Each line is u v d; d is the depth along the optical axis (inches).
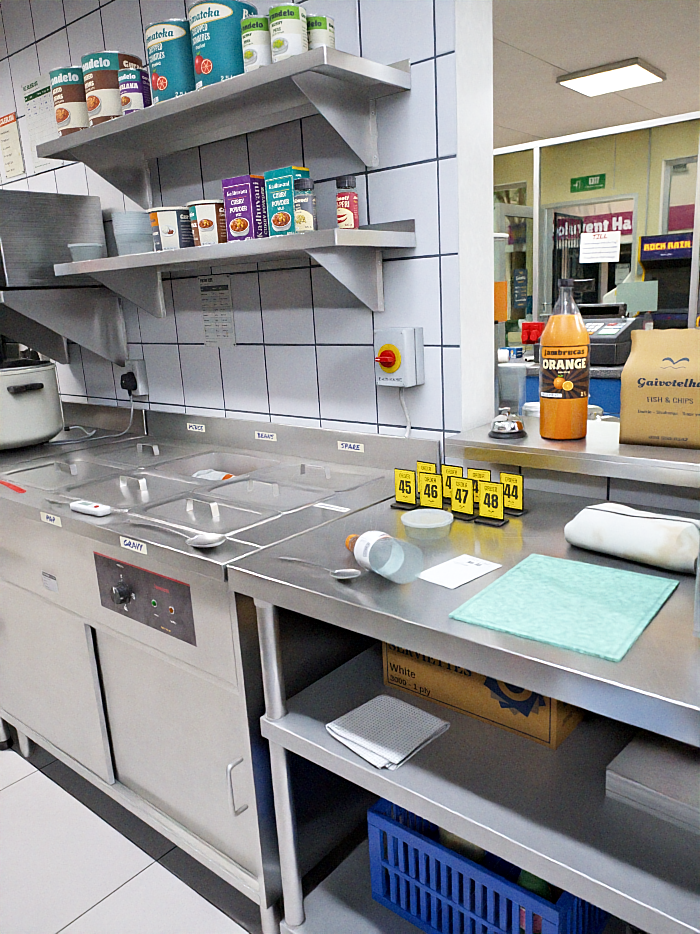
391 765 45.40
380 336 66.21
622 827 39.40
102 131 72.72
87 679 68.54
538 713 46.37
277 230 67.13
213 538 53.02
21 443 89.98
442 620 38.77
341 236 57.19
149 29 66.26
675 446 55.67
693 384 53.90
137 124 69.00
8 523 71.73
